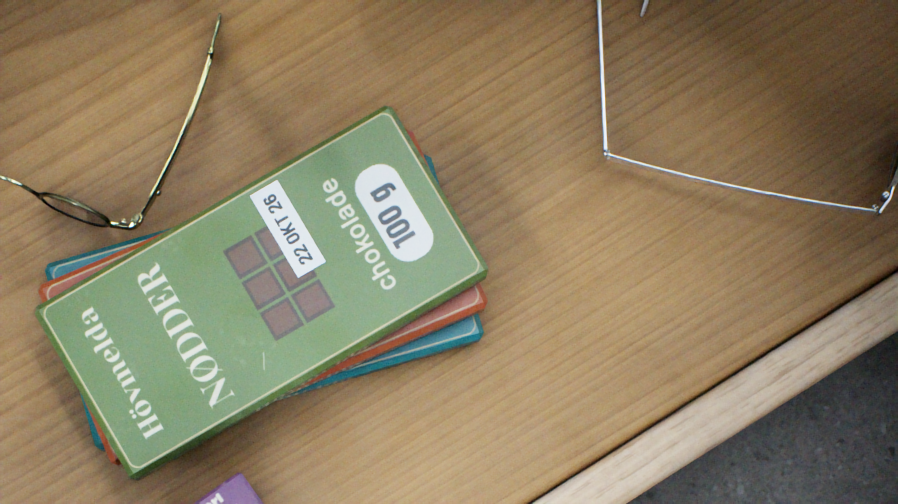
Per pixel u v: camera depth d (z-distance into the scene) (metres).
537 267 0.822
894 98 0.826
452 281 0.789
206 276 0.790
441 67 0.829
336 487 0.817
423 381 0.819
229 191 0.826
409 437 0.818
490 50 0.829
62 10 0.832
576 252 0.823
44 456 0.818
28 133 0.828
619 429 0.817
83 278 0.801
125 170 0.827
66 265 0.813
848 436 1.739
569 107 0.827
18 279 0.824
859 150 0.825
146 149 0.827
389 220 0.791
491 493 0.816
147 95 0.829
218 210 0.792
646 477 0.816
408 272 0.789
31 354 0.821
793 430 1.740
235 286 0.789
